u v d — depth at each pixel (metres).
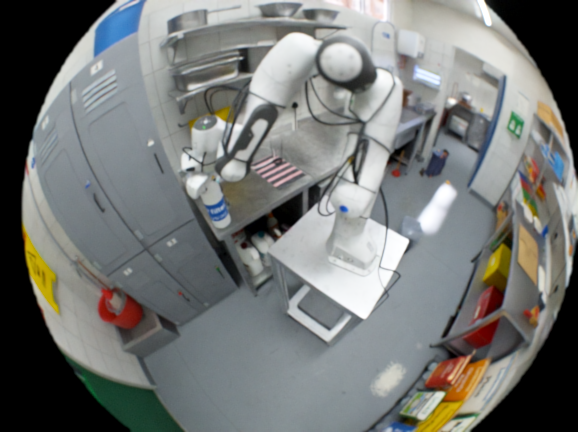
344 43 0.252
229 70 0.770
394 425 0.606
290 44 0.316
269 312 1.477
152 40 0.554
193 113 1.008
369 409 0.893
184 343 1.232
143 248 0.766
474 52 1.236
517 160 1.508
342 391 1.030
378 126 0.388
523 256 0.683
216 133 0.511
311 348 1.279
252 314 1.460
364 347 1.260
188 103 0.949
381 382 1.044
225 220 0.879
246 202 1.020
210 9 0.629
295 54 0.326
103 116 0.384
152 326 1.199
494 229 1.944
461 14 0.876
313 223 0.891
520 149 1.392
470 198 2.360
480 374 0.501
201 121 0.489
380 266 0.725
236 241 1.630
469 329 0.791
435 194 2.401
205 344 1.254
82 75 0.201
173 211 0.803
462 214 2.147
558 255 0.369
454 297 1.440
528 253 0.685
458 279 1.559
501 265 1.083
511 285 0.596
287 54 0.328
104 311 0.858
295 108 1.466
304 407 0.951
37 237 0.287
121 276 0.720
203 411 0.835
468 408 0.318
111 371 0.500
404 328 1.327
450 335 0.984
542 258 0.618
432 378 0.824
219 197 0.794
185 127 1.024
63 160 0.303
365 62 0.270
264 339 1.324
